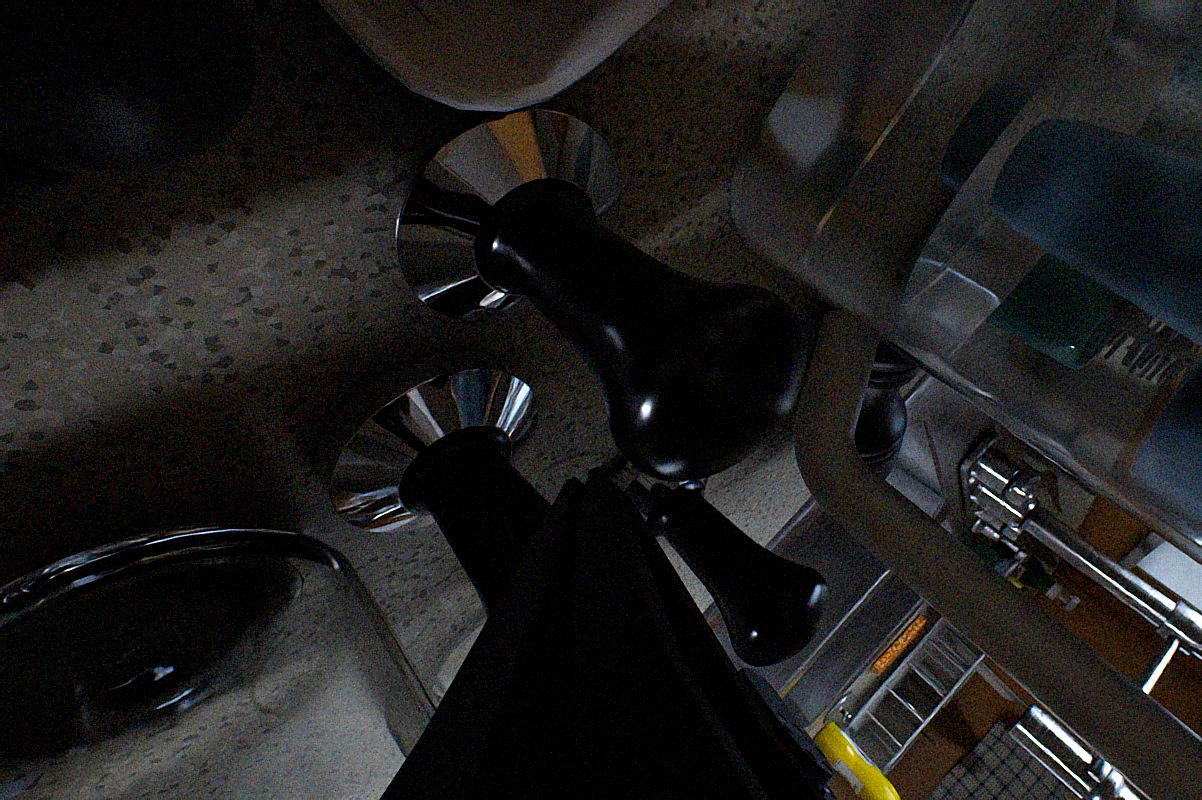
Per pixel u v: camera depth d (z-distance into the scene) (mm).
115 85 72
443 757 71
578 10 148
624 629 74
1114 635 1467
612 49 146
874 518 200
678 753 59
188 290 139
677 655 72
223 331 148
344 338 168
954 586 186
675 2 177
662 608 80
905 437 639
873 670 1175
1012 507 772
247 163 133
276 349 158
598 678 70
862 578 787
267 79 128
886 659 1159
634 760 61
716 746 58
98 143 77
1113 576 720
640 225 214
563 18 147
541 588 86
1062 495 985
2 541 142
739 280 266
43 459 139
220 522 174
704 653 91
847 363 219
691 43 187
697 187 221
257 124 131
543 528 97
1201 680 1392
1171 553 1067
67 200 118
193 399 152
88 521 152
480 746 70
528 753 74
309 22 127
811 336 333
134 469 152
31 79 68
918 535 195
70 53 68
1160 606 697
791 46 213
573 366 230
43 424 135
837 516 208
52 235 120
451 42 136
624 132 189
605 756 62
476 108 134
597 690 69
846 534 811
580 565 86
